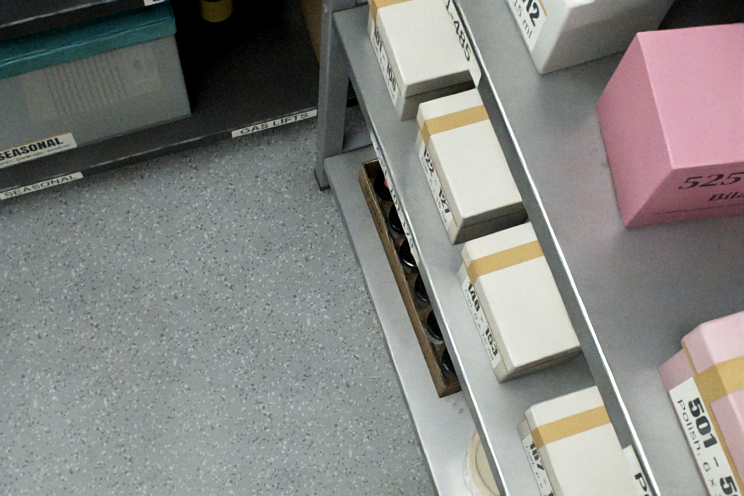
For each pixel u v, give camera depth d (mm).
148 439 1465
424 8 1042
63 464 1446
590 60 699
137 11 1261
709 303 646
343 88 1316
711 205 641
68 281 1535
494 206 974
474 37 700
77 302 1525
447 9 729
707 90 593
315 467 1466
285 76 1536
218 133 1500
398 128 1096
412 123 1099
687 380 591
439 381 1349
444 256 1051
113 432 1465
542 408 912
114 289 1535
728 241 661
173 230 1572
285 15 1571
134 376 1493
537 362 939
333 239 1582
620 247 655
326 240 1581
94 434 1462
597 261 651
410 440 1487
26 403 1471
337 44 1209
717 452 577
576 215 661
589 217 661
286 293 1549
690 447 612
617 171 660
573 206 663
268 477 1457
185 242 1566
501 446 990
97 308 1524
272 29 1561
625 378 627
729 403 539
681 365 594
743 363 545
